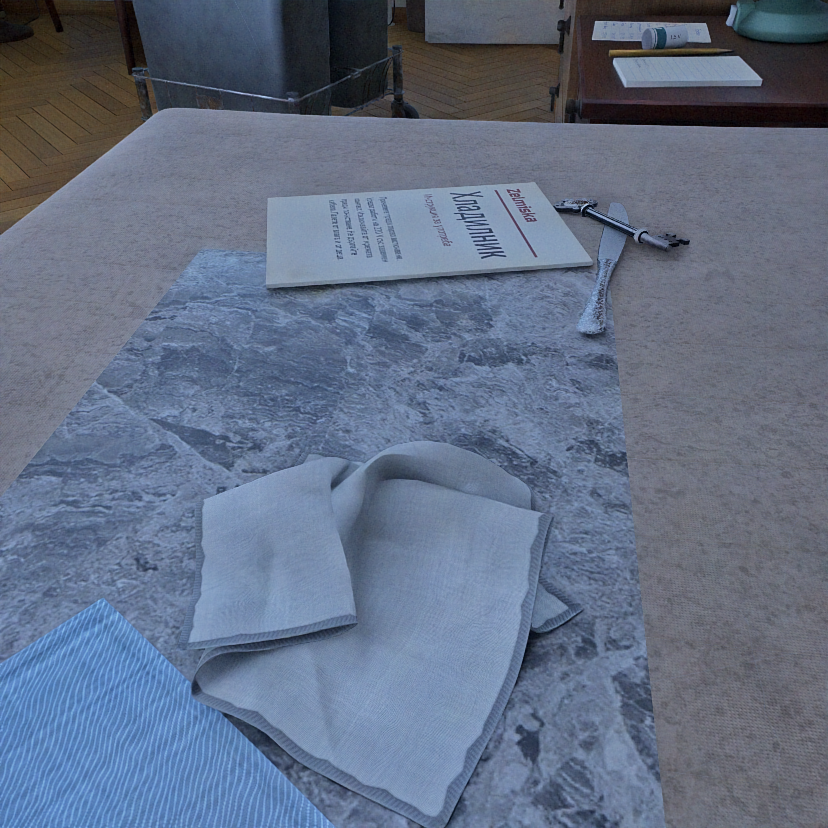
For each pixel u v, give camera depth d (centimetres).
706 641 29.8
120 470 37.8
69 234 58.5
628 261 54.2
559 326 47.6
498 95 260.5
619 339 46.5
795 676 28.6
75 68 291.9
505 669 28.5
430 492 32.4
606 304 48.2
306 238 56.4
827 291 50.5
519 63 290.8
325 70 196.1
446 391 42.5
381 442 39.2
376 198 62.4
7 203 194.8
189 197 63.8
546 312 48.9
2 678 28.8
